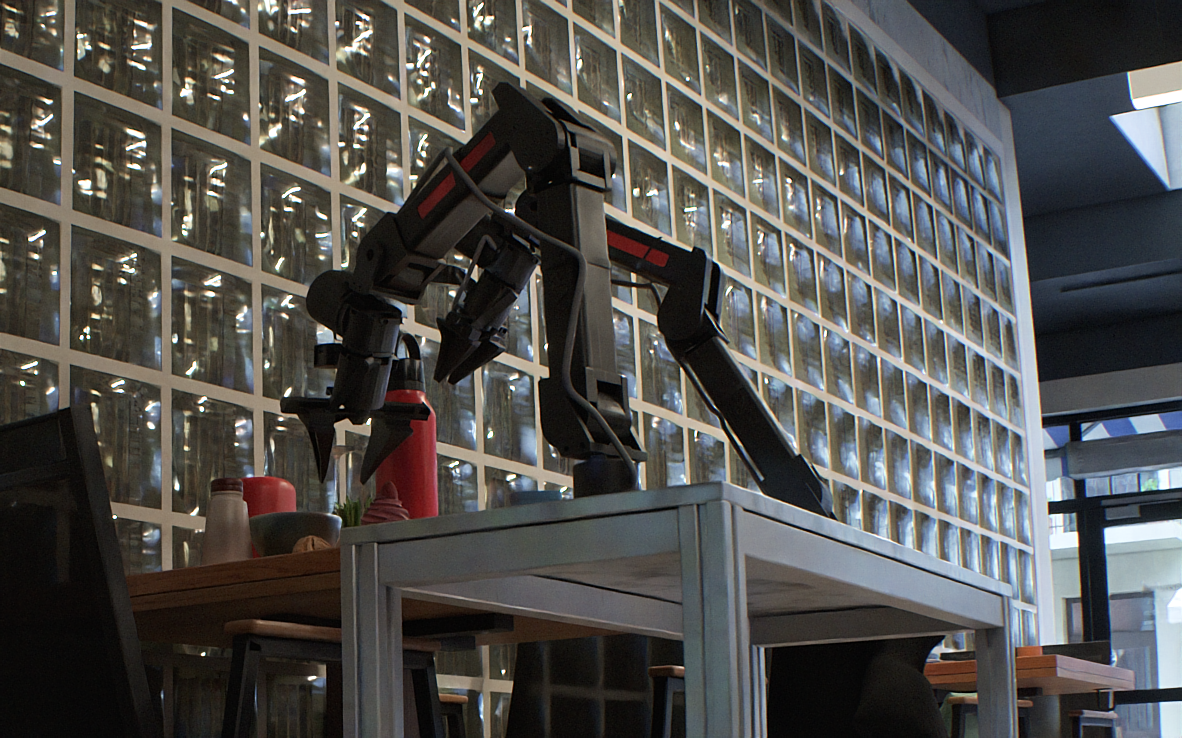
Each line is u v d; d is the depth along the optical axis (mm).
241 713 1737
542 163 1640
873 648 3137
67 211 2426
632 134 3713
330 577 1916
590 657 2985
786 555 1477
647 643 2923
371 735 1570
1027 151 7292
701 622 1382
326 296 1904
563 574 1815
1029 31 5846
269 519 2122
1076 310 9759
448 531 1534
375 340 1867
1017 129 7044
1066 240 8022
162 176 2577
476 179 1736
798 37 4511
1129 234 7812
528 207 2235
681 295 2119
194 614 2140
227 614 2145
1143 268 7840
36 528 1754
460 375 2352
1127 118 7042
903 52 5161
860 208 4729
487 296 2273
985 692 2035
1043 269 8097
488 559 1509
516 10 3389
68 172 2431
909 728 3040
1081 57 5716
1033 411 5866
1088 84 5745
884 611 2124
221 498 2091
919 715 3044
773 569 1498
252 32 2759
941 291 5206
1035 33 5831
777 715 3301
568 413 1605
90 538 1678
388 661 1593
